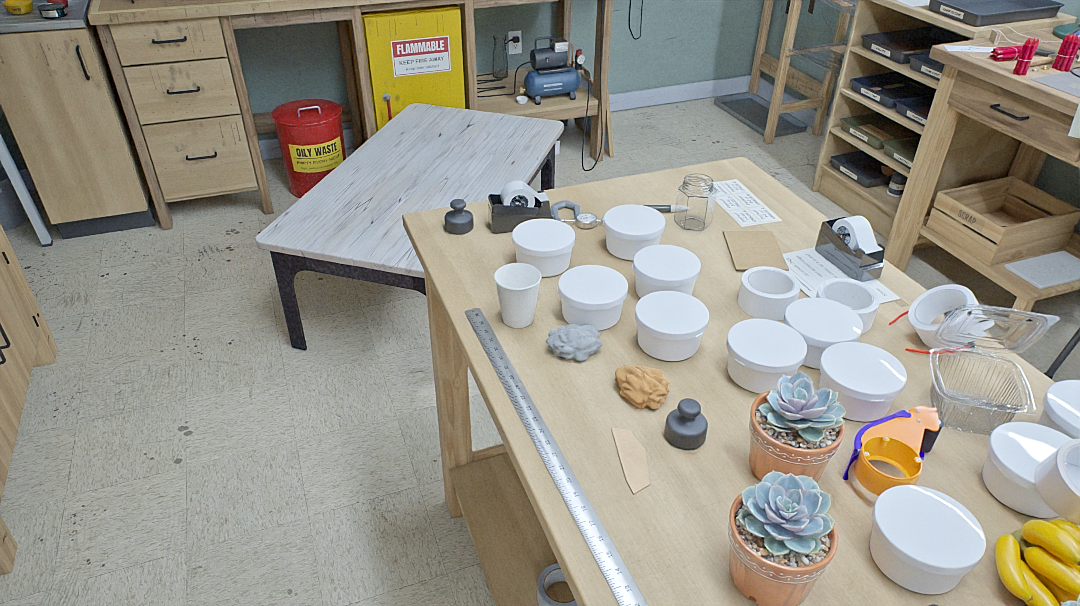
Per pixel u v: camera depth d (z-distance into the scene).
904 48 3.249
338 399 2.508
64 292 2.979
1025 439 1.045
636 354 1.290
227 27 3.009
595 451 1.112
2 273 2.350
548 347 1.303
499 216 1.578
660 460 1.100
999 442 1.042
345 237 2.454
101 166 3.114
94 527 2.102
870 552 0.980
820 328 1.237
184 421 2.424
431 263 1.510
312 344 2.735
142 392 2.530
